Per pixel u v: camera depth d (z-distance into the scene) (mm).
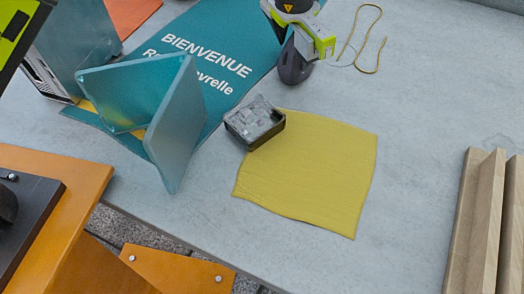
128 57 602
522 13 710
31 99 543
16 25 253
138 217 435
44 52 448
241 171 475
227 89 563
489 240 366
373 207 450
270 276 397
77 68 512
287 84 575
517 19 704
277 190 460
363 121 533
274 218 438
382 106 552
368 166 485
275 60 606
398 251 417
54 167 448
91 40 524
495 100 568
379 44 642
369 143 508
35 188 413
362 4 712
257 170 477
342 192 461
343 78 587
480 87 584
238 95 556
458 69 609
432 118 541
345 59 615
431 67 610
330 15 691
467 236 414
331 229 430
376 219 440
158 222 430
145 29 651
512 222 379
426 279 399
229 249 413
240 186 462
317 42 445
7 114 524
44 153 460
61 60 479
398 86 580
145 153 487
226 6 698
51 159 455
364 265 406
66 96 518
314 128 522
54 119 521
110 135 504
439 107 555
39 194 409
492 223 377
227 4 702
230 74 584
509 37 668
